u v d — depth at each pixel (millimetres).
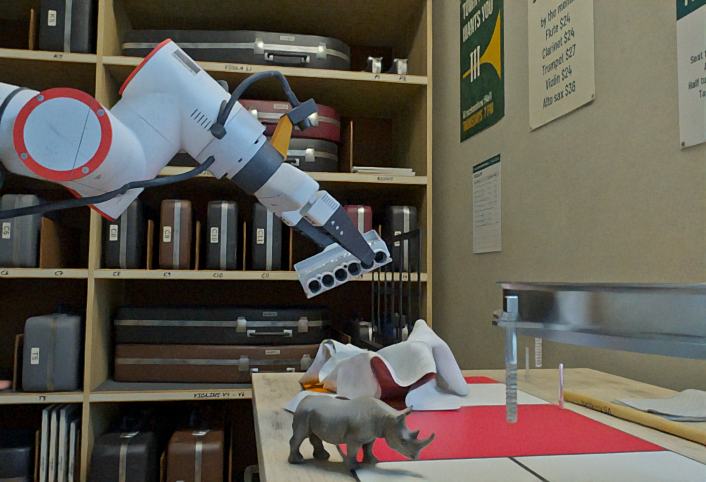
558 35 1463
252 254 2188
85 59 2077
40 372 1987
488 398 856
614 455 582
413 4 2387
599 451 595
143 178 651
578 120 1372
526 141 1621
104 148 521
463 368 2036
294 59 2227
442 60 2322
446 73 2273
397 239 1450
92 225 2045
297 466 548
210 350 2205
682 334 214
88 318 2023
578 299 255
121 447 1947
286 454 585
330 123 2302
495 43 1831
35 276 2005
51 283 2522
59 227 2251
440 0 2362
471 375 1082
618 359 1209
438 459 563
